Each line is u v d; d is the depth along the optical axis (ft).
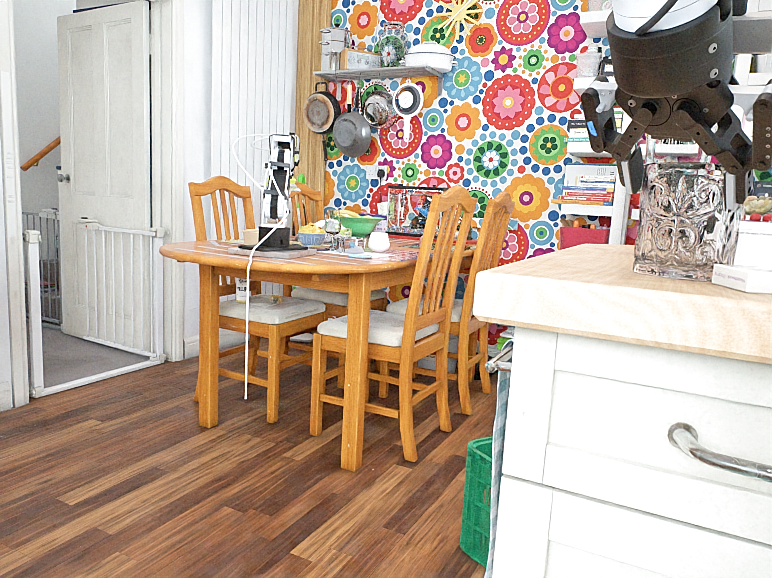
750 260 1.810
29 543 5.043
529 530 1.653
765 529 1.382
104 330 10.858
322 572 4.873
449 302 7.749
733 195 1.455
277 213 6.402
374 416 8.427
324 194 12.938
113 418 7.833
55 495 5.836
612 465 1.528
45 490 5.919
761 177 9.179
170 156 9.976
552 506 1.615
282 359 9.268
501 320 1.492
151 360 10.249
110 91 10.439
